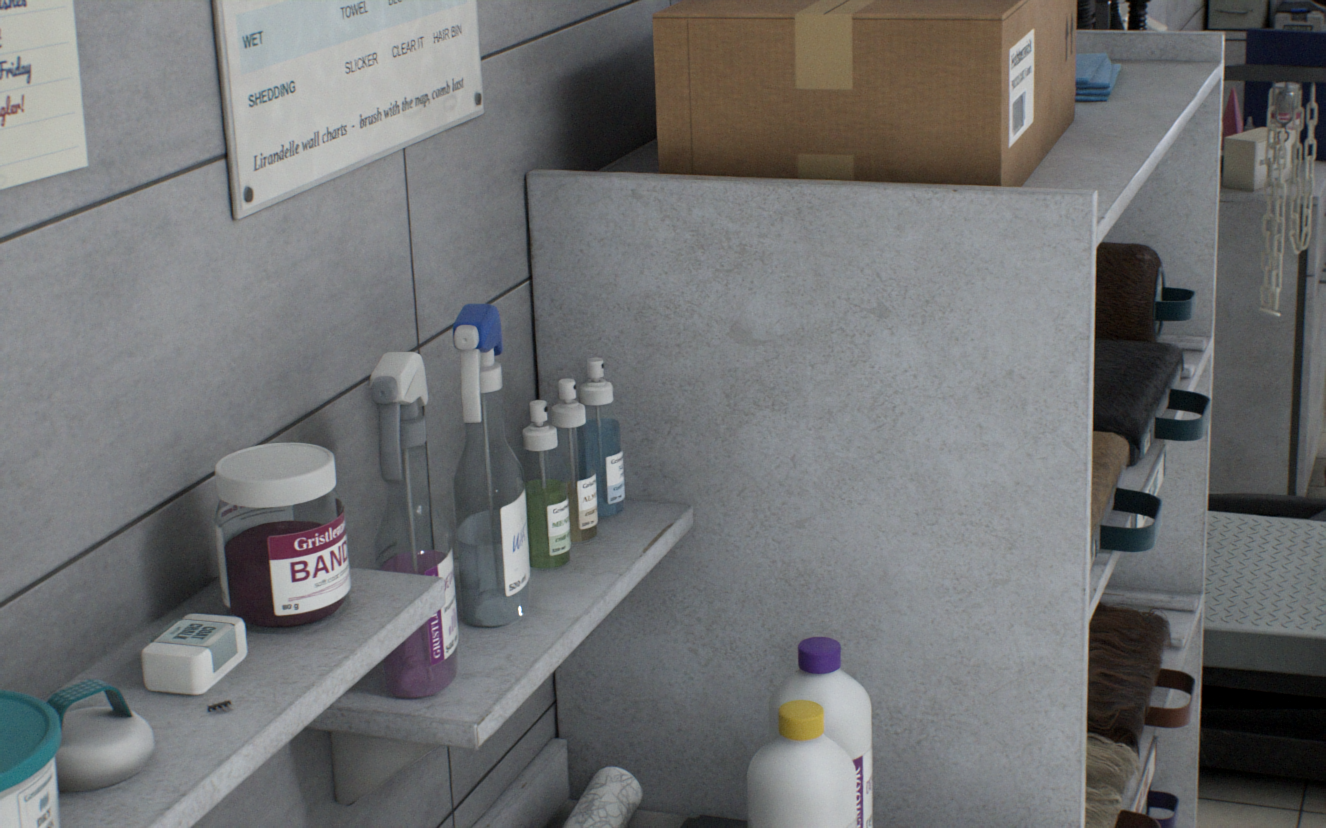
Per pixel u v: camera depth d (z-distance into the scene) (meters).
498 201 1.870
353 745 1.642
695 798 2.036
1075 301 1.777
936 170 1.836
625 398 1.940
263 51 1.484
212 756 1.225
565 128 1.996
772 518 1.926
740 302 1.877
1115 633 2.466
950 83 1.811
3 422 1.257
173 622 1.341
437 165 1.757
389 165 1.680
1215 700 4.071
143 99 1.367
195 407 1.446
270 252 1.523
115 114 1.340
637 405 1.938
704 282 1.883
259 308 1.514
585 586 1.761
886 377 1.852
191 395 1.441
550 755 2.021
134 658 1.356
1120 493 2.055
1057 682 1.879
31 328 1.276
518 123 1.898
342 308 1.625
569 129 2.005
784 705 1.671
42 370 1.289
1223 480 5.020
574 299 1.929
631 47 2.135
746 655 1.974
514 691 1.589
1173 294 2.538
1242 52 6.303
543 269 1.931
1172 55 2.535
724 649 1.980
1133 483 2.146
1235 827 3.718
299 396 1.574
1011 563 1.862
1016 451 1.832
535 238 1.925
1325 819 3.732
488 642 1.663
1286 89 3.730
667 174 1.882
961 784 1.938
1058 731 1.892
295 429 1.572
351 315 1.639
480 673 1.610
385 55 1.648
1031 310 1.792
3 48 1.230
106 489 1.358
